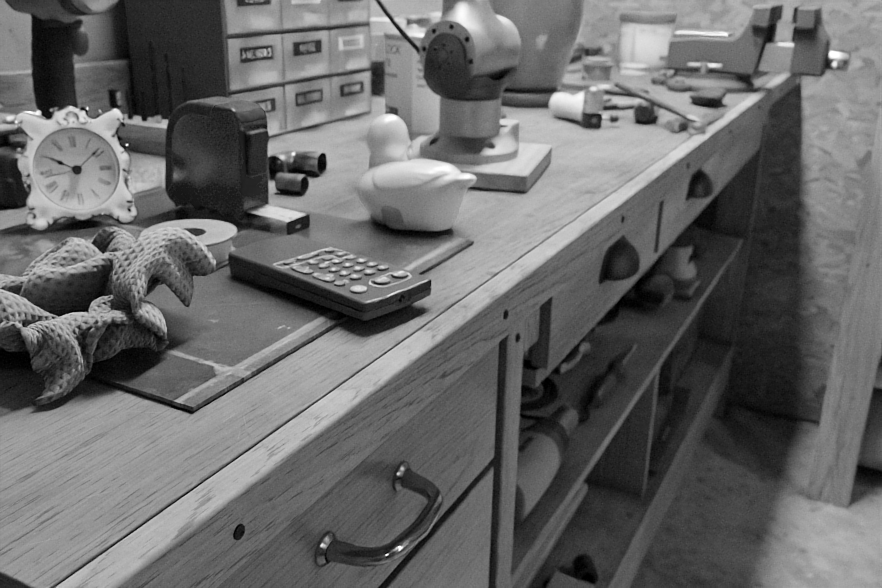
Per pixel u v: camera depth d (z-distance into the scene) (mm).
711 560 1746
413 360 482
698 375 2047
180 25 990
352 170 915
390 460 572
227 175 690
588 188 859
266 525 380
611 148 1052
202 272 498
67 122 680
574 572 1371
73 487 357
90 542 324
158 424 407
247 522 367
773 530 1844
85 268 483
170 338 492
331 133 1112
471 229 718
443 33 829
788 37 2029
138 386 436
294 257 578
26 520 336
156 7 999
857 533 1839
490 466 752
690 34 1568
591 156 1005
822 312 2179
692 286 1726
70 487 357
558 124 1207
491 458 744
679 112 1174
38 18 855
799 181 2112
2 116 799
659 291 1603
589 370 1399
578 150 1037
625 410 1276
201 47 985
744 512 1903
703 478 2027
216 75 987
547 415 1256
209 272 501
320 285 529
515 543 976
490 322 573
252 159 685
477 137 880
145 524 336
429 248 658
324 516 508
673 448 1732
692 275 1718
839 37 1978
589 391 1330
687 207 1308
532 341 808
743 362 2315
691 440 1856
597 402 1271
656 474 1642
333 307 525
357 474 535
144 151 976
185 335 497
